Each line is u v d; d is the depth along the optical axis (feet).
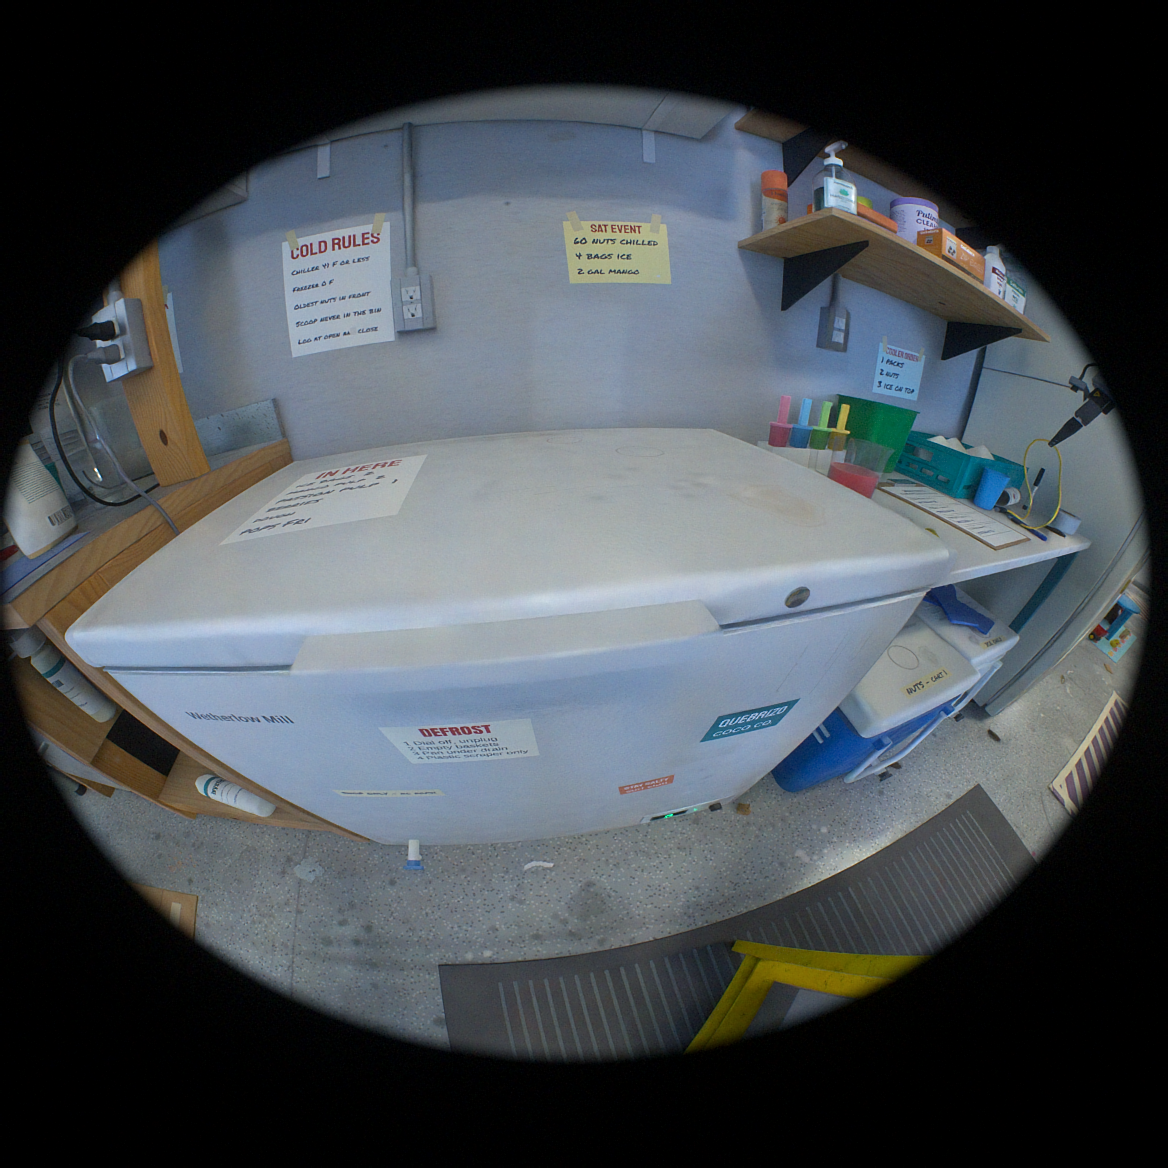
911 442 2.247
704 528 0.926
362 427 2.173
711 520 0.970
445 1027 0.919
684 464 1.459
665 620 0.684
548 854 2.185
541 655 0.614
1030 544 1.357
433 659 0.601
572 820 1.852
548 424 2.402
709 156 1.187
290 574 0.765
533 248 1.607
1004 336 1.520
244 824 2.028
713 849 2.144
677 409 2.449
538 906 1.811
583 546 0.848
